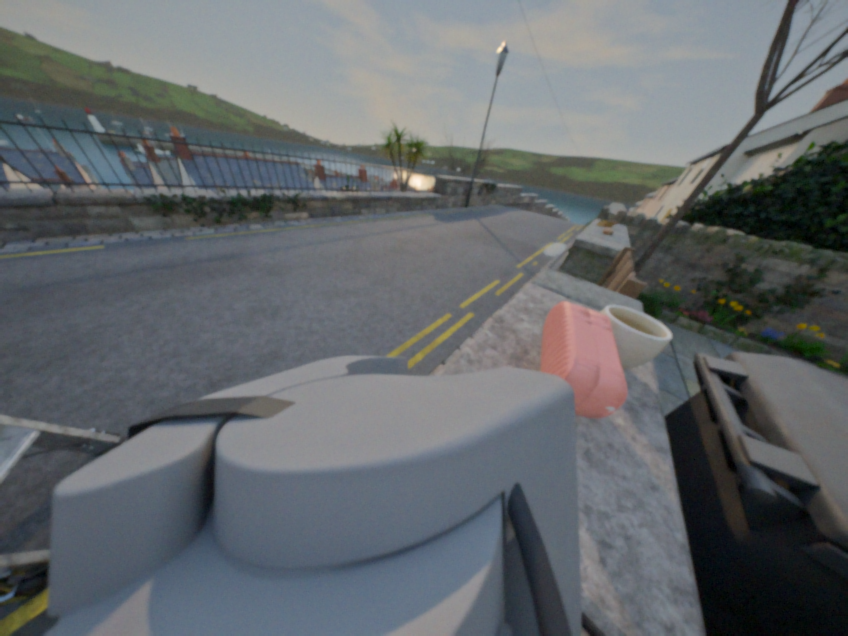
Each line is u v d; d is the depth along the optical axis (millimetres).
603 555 253
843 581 285
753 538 351
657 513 295
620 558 253
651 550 262
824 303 2329
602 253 1768
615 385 319
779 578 331
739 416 473
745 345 2464
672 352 2248
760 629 379
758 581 352
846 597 289
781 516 326
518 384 56
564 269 1994
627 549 260
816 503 298
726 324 2816
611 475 326
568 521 52
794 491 333
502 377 63
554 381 64
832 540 273
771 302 2547
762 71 1836
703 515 430
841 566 275
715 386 493
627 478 325
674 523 288
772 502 316
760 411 428
